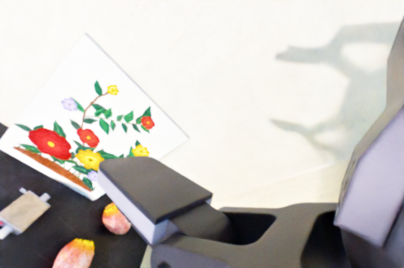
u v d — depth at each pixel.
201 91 0.253
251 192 0.375
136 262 0.428
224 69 0.230
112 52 0.233
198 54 0.222
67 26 0.219
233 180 0.372
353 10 0.178
